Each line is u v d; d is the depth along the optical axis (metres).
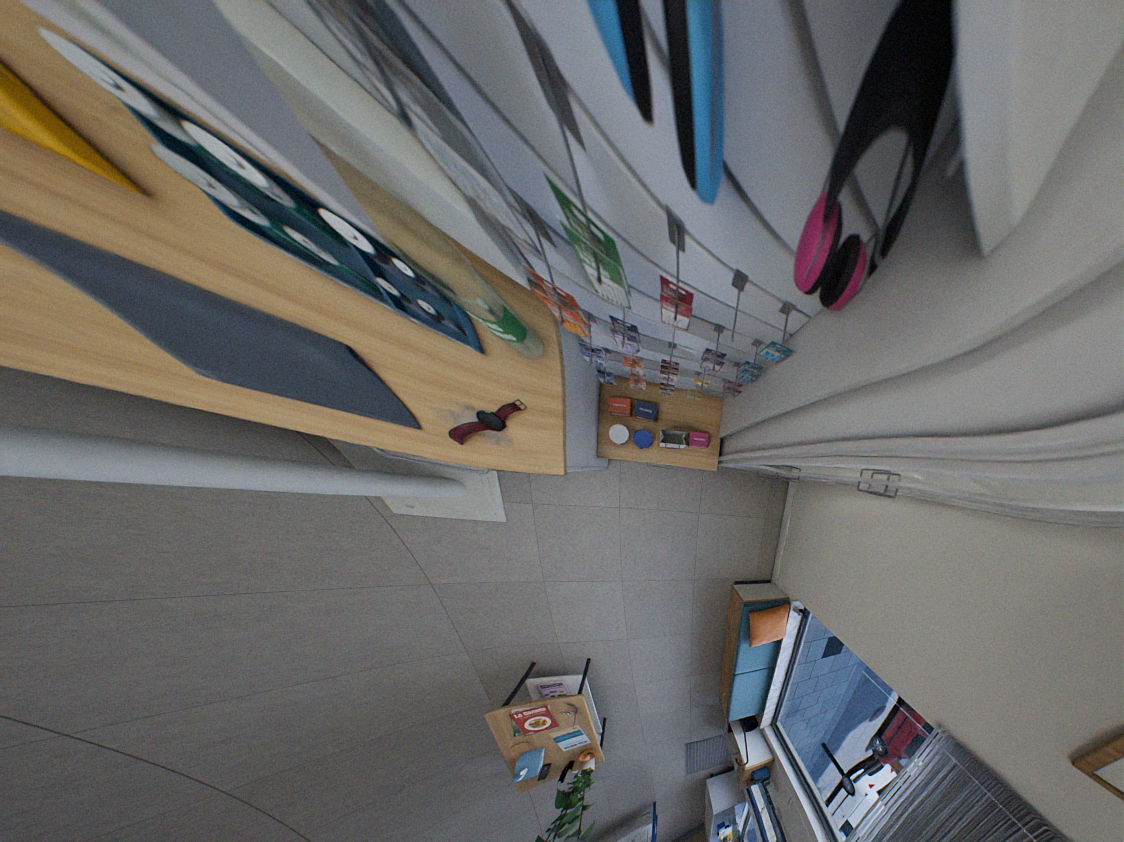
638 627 1.956
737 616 1.959
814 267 0.279
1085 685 0.557
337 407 0.509
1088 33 0.167
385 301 0.489
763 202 0.312
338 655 1.239
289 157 0.265
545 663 1.688
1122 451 0.177
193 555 1.038
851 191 0.296
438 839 1.880
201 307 0.464
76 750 1.178
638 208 0.351
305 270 0.473
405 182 0.424
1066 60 0.166
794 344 0.570
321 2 0.272
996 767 0.698
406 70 0.273
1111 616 0.527
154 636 1.098
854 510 1.395
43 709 1.121
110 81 0.412
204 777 1.303
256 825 1.443
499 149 0.366
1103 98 0.192
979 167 0.172
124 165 0.444
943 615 0.908
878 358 0.336
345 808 1.549
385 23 0.280
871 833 1.095
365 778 1.515
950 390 0.280
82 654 1.086
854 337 0.378
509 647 1.524
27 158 0.439
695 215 0.338
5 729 1.123
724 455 1.359
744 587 2.113
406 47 0.283
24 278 0.454
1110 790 0.545
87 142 0.440
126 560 1.022
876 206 0.301
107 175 0.437
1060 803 0.610
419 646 1.322
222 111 0.253
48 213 0.446
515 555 1.355
